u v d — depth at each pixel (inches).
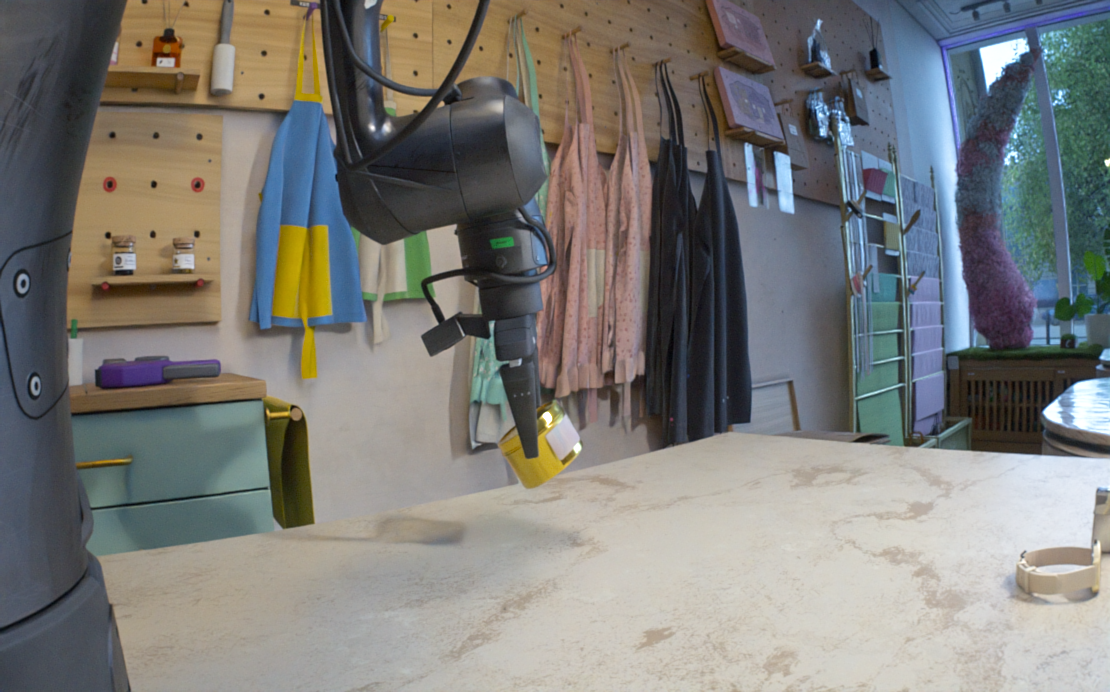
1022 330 144.52
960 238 163.48
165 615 17.97
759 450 41.79
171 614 18.10
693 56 89.18
